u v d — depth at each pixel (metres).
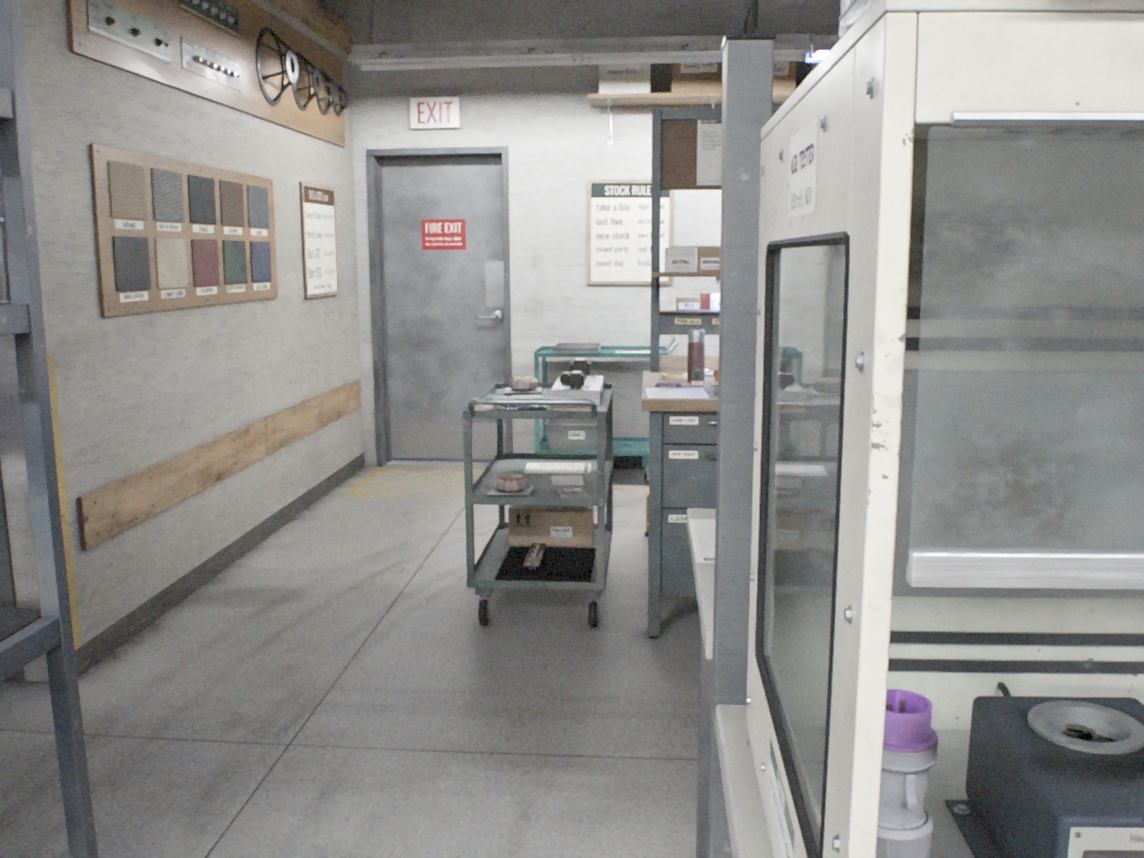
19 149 1.776
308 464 5.760
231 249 4.608
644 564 4.660
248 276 4.826
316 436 5.897
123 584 3.701
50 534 1.893
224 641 3.730
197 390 4.317
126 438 3.720
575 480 4.112
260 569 4.606
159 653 3.612
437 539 5.094
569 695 3.263
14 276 1.814
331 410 6.114
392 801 2.619
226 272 4.556
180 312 4.149
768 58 1.074
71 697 1.957
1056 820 0.702
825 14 6.187
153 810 2.565
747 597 1.175
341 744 2.932
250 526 4.914
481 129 6.472
